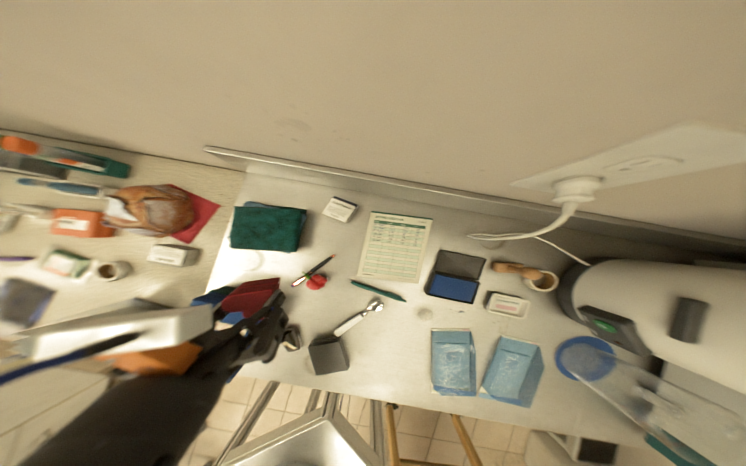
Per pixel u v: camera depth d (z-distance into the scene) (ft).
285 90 0.435
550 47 0.255
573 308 1.147
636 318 0.869
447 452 4.103
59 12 0.335
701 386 1.046
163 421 0.325
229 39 0.329
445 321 1.238
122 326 0.346
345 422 1.655
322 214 1.253
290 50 0.329
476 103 0.373
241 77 0.418
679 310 0.733
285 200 1.255
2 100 0.825
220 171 1.391
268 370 1.231
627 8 0.205
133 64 0.438
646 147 0.397
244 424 1.924
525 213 1.039
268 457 1.516
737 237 0.910
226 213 1.384
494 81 0.319
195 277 1.374
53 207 1.384
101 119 0.842
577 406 1.227
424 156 0.643
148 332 0.343
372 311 1.239
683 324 0.715
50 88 0.632
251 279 1.243
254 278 1.243
